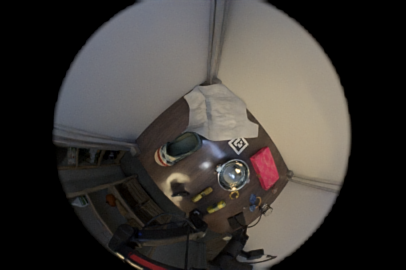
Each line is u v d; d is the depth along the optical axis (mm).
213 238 747
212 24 95
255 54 136
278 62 101
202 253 432
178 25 77
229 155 334
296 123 167
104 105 115
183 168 327
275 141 323
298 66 59
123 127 232
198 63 254
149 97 241
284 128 232
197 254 418
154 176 320
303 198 118
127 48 62
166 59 163
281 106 194
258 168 285
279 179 302
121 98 153
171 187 312
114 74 87
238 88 316
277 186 295
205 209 292
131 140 318
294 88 112
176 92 327
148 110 287
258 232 165
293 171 268
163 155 279
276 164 319
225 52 204
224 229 260
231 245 85
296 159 225
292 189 224
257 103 289
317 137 94
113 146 206
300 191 164
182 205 296
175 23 68
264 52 109
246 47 135
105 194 404
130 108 207
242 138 345
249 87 264
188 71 264
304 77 63
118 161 911
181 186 314
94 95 71
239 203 292
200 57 229
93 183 321
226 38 144
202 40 157
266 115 287
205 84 394
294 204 144
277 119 244
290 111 169
